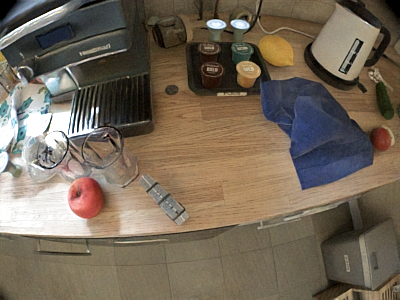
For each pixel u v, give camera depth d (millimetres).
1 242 1061
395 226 807
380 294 622
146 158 384
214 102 433
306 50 490
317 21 599
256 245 1176
